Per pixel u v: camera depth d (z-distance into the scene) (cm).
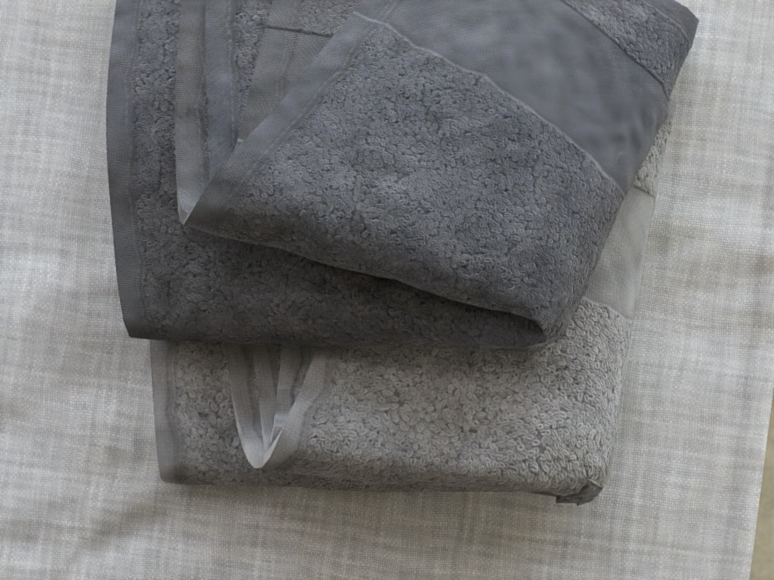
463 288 60.4
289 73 62.6
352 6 63.6
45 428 67.1
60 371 67.1
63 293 67.1
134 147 64.1
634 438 67.1
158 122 64.0
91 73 67.1
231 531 67.1
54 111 67.1
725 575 67.1
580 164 61.7
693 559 67.1
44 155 67.1
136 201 64.1
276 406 64.3
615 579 67.1
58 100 67.1
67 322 67.1
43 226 67.1
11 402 67.1
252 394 65.2
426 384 63.8
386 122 61.3
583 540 67.1
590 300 64.2
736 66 67.1
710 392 67.1
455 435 63.3
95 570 67.1
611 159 62.3
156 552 67.1
